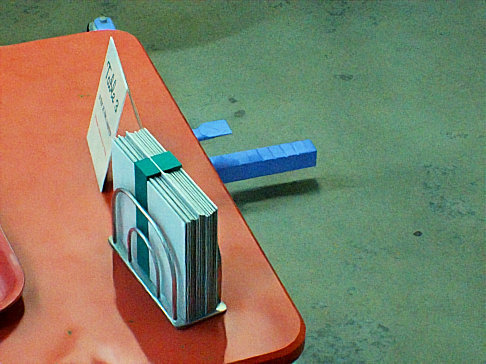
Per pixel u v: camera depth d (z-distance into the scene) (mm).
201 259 1225
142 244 1297
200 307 1261
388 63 2962
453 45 3025
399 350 2258
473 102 2846
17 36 3030
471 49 3012
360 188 2606
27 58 1626
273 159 2535
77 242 1356
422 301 2354
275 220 2525
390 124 2778
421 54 2993
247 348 1241
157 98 1562
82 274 1318
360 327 2300
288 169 2561
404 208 2559
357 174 2642
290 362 1251
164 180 1239
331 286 2382
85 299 1290
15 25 3068
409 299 2358
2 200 1408
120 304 1285
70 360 1225
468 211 2554
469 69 2947
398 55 2988
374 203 2570
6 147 1482
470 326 2306
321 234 2495
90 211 1396
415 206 2564
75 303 1285
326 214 2542
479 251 2463
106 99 1425
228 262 1335
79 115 1533
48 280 1311
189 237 1201
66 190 1423
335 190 2600
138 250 1312
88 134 1491
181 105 2822
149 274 1306
